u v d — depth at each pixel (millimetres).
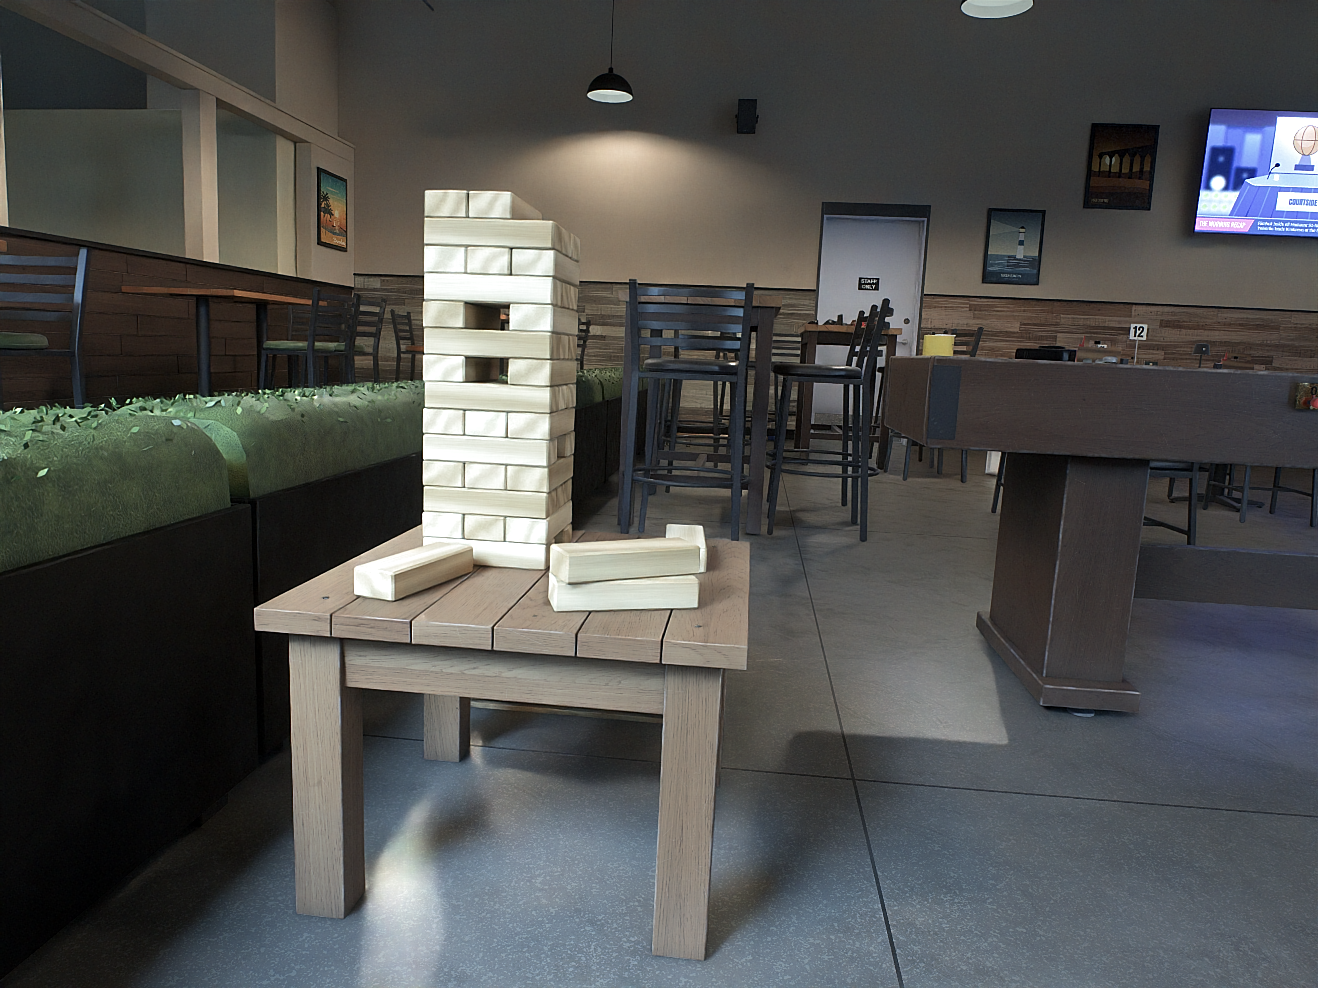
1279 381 1867
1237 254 8245
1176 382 1890
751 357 8861
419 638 1110
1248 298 8290
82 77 9184
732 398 3791
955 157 8391
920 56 8293
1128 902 1332
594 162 8756
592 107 8681
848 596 3035
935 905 1309
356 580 1196
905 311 8756
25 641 1033
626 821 1512
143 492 1270
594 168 8765
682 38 8498
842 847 1458
